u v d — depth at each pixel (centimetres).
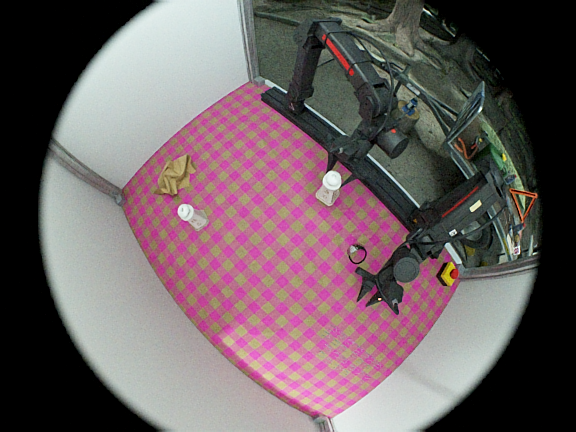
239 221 67.3
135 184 70.2
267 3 266.5
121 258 46.8
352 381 53.5
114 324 25.6
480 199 28.3
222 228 66.6
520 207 87.7
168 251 64.1
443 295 61.2
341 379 53.9
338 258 64.9
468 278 56.5
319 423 44.6
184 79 57.3
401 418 25.9
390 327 58.9
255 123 77.0
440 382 28.9
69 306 13.7
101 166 51.3
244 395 41.8
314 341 58.0
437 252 62.2
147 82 45.1
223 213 67.8
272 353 56.7
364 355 56.4
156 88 50.5
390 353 56.1
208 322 58.6
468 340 33.7
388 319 59.7
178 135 75.8
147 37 28.2
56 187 22.7
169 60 44.7
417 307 60.4
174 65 48.3
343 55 32.0
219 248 64.9
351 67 32.8
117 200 64.6
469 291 51.9
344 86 184.3
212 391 34.3
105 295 29.2
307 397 51.7
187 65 52.7
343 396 51.6
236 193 69.6
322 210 68.7
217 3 33.5
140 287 46.8
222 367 48.7
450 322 50.0
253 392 46.4
